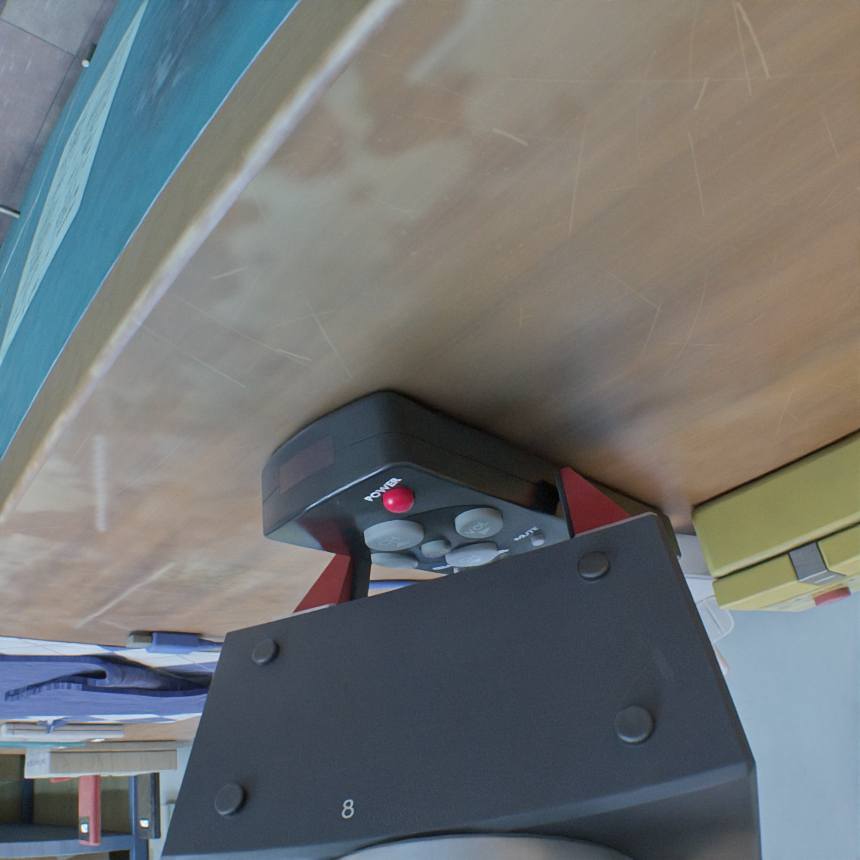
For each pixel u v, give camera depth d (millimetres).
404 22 72
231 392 135
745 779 77
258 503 187
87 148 281
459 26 74
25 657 321
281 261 105
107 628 292
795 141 96
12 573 212
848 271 130
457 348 134
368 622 128
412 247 107
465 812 87
